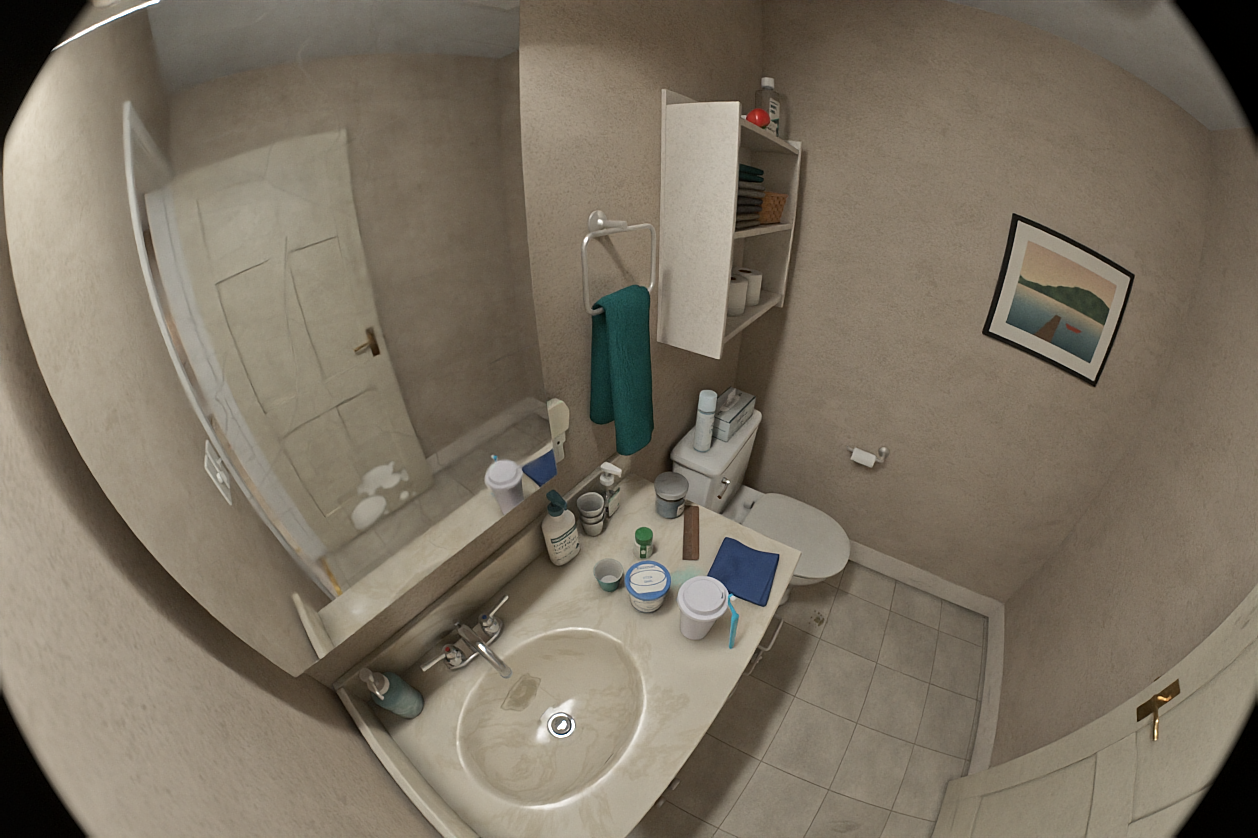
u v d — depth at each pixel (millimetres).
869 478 1494
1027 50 345
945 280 969
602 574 809
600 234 600
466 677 602
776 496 1551
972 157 705
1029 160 571
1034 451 944
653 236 725
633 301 715
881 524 1543
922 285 1032
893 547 1546
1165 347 401
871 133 879
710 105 612
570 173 571
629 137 640
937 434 1214
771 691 1223
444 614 649
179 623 169
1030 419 923
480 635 670
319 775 213
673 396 1217
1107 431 683
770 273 1254
